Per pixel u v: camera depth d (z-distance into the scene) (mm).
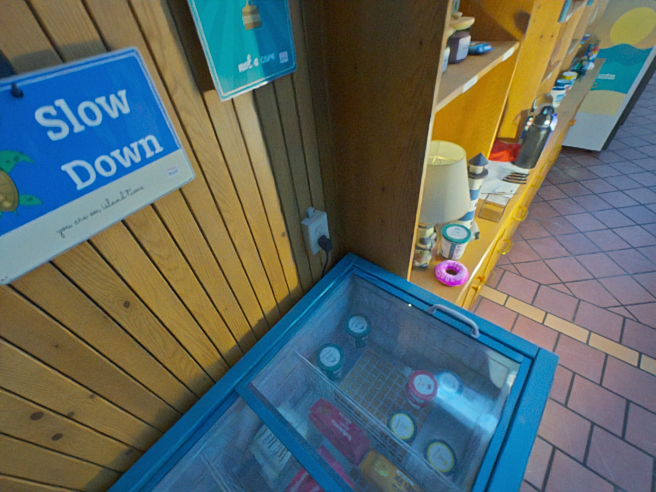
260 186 668
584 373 1439
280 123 648
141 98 411
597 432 1266
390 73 591
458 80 689
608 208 2243
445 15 476
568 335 1585
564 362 1487
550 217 2256
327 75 690
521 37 870
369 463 762
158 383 666
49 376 482
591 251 1969
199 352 728
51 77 335
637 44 2232
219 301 711
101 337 523
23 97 324
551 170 2694
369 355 1052
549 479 1177
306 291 1011
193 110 491
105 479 659
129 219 481
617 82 2412
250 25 483
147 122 428
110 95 383
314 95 684
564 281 1829
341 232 1035
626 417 1292
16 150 335
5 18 309
